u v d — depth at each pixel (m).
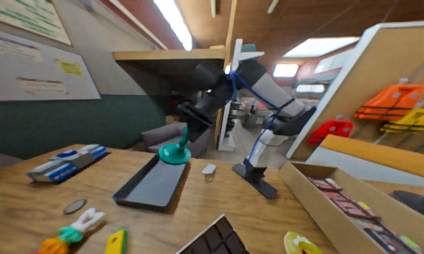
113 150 0.623
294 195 0.374
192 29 3.859
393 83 1.027
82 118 1.116
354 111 1.200
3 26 0.664
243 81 0.190
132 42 1.599
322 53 5.463
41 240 0.238
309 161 0.990
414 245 0.219
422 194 0.398
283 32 3.826
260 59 6.565
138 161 0.530
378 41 0.906
